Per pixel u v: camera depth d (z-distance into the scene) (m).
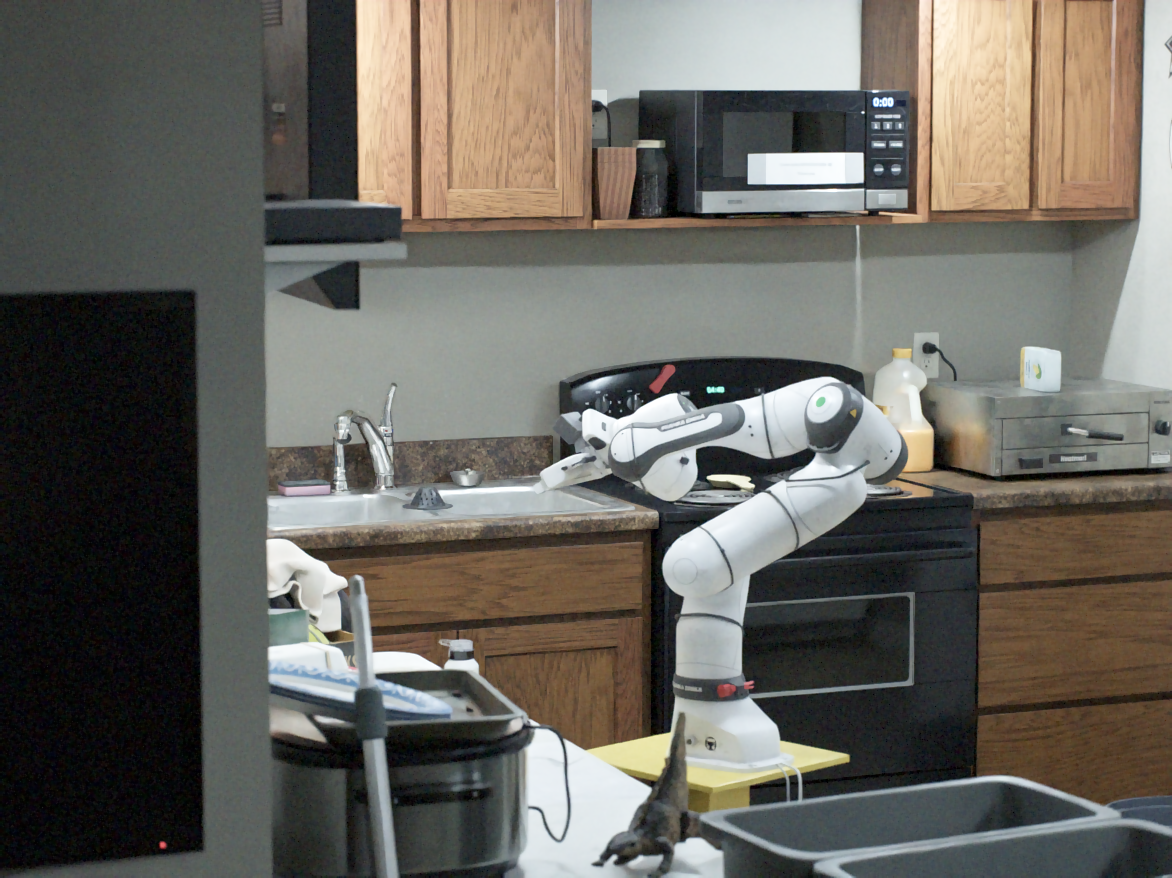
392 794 4.011
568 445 7.042
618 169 6.809
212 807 3.703
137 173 3.583
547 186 6.727
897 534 6.730
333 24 4.213
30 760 3.405
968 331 7.530
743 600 5.121
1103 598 7.021
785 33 7.254
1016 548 6.918
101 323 3.382
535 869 4.236
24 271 3.545
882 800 4.098
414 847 4.064
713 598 5.122
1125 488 6.995
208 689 3.685
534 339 7.096
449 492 6.889
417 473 6.997
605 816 4.545
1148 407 7.162
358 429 6.776
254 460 3.675
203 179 3.614
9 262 3.538
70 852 3.431
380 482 6.864
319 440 6.923
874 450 5.009
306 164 4.241
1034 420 7.052
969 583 6.813
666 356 7.228
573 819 4.526
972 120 7.110
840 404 4.959
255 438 3.673
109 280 3.584
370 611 6.345
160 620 3.444
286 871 4.106
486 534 6.408
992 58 7.113
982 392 7.120
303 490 6.782
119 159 3.573
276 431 6.883
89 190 3.564
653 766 5.055
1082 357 7.592
